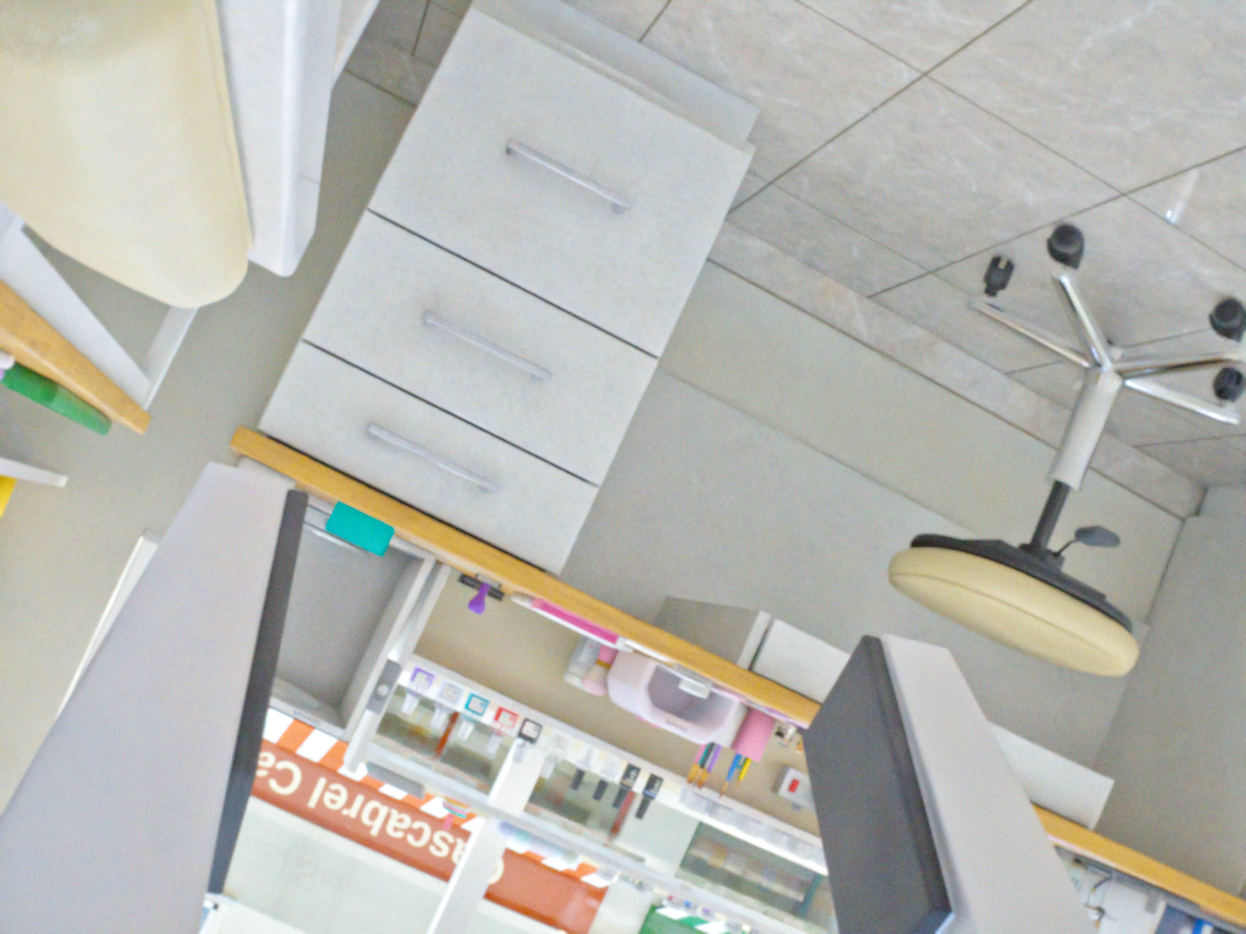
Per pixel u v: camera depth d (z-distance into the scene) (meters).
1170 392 2.158
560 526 1.975
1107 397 2.122
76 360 1.005
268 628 0.111
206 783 0.095
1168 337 2.230
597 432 1.992
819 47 1.863
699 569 2.596
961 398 2.756
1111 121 1.696
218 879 0.106
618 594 2.563
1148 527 2.831
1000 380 2.766
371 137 2.541
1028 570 1.945
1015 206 2.047
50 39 0.247
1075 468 2.107
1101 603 1.954
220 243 0.440
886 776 0.125
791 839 2.566
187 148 0.327
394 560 2.467
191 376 2.458
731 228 2.665
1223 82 1.502
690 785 2.470
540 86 1.997
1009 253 2.215
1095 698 2.753
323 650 2.435
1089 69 1.610
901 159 2.074
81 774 0.092
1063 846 2.324
